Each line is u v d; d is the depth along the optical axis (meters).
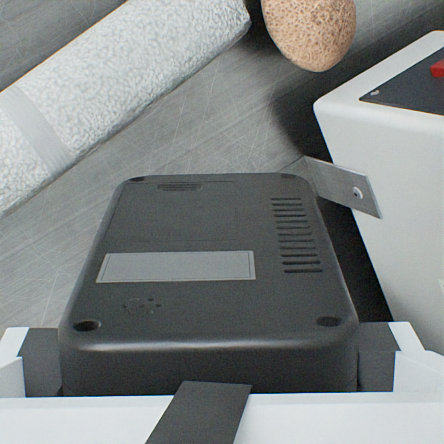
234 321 0.170
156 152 0.500
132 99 0.435
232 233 0.219
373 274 0.588
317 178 0.540
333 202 0.561
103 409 0.140
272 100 0.525
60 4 0.457
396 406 0.141
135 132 0.491
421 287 0.498
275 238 0.215
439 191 0.424
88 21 0.466
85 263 0.203
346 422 0.136
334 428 0.135
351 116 0.464
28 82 0.424
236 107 0.516
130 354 0.164
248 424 0.136
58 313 0.496
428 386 0.172
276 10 0.479
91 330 0.173
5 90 0.432
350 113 0.464
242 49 0.509
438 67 0.442
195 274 0.193
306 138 0.541
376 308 0.596
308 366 0.164
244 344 0.163
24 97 0.418
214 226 0.225
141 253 0.207
